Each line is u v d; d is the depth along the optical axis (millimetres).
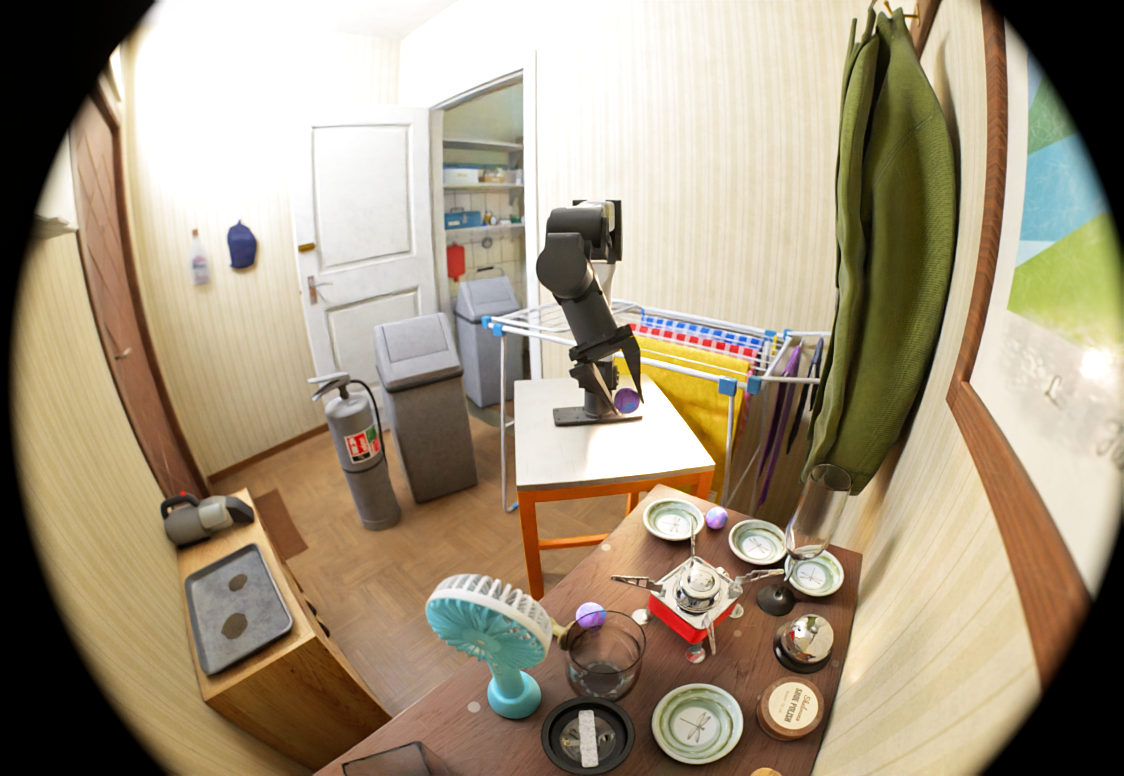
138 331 1067
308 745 547
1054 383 110
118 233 875
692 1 963
